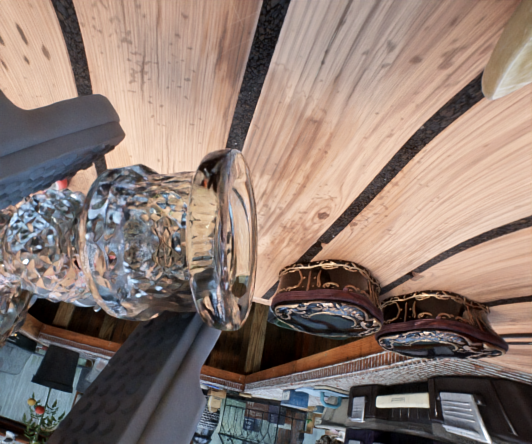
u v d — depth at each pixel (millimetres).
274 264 326
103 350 1849
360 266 285
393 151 169
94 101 61
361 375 756
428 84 136
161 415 54
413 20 122
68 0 139
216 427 2072
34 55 164
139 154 223
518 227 203
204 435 2004
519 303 285
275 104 164
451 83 136
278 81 151
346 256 281
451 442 552
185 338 66
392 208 210
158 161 226
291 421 1877
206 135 194
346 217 234
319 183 209
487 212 193
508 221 198
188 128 193
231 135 191
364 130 162
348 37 126
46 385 1756
